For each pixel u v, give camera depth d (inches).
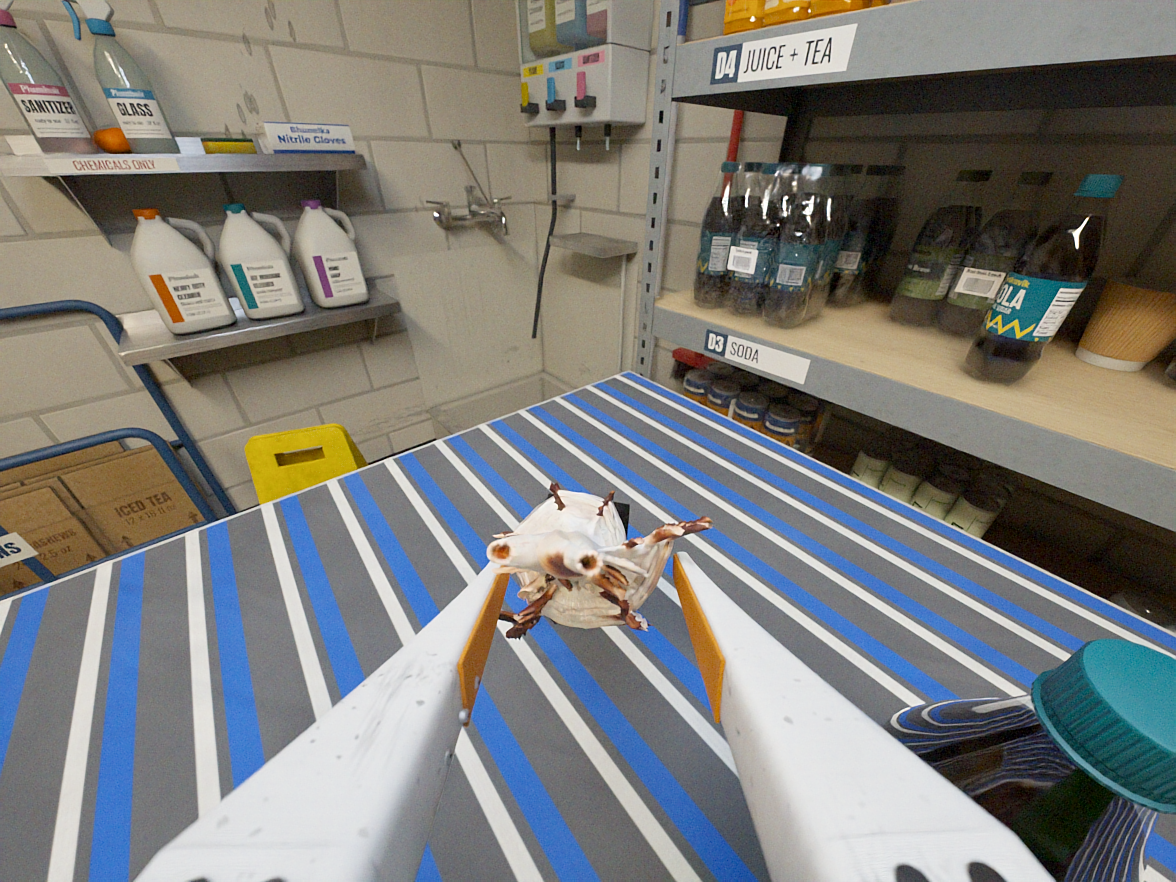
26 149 35.12
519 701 12.29
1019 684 12.80
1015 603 15.19
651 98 46.11
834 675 13.01
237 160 38.01
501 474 21.03
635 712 12.09
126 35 36.07
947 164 30.55
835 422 43.79
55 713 11.75
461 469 21.33
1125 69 23.07
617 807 10.29
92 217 37.44
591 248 52.41
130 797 10.25
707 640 4.18
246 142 39.87
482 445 23.10
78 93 35.77
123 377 45.24
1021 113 27.00
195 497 43.31
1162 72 22.24
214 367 50.03
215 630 13.95
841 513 19.01
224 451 54.30
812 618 14.64
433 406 71.23
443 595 15.22
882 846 2.22
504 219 54.24
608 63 41.86
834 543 17.52
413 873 2.75
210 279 41.26
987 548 17.36
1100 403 19.99
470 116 56.45
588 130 54.24
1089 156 25.62
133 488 47.64
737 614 4.38
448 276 63.55
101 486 45.90
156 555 16.50
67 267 39.46
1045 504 33.33
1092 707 3.84
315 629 14.05
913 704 12.32
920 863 2.14
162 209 41.91
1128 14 13.03
